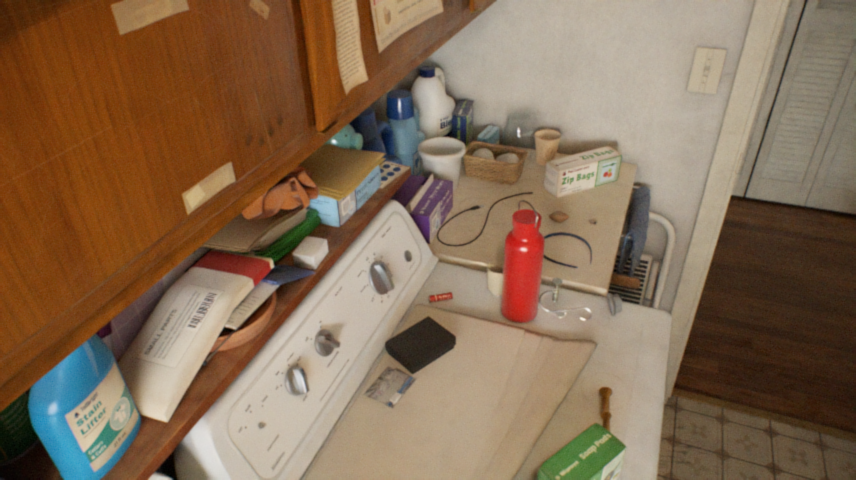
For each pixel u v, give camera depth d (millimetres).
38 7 346
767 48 1454
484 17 1674
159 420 737
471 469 910
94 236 413
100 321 457
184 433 737
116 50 401
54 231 383
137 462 689
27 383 409
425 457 933
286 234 995
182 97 464
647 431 983
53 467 685
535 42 1660
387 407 1013
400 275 1250
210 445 817
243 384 876
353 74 705
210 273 850
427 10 859
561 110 1737
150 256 472
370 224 1209
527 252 1100
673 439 2058
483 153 1666
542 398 1014
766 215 3198
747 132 1622
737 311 2584
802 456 1995
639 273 1874
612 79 1639
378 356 1129
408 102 1549
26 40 344
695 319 2547
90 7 377
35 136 360
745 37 1461
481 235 1455
